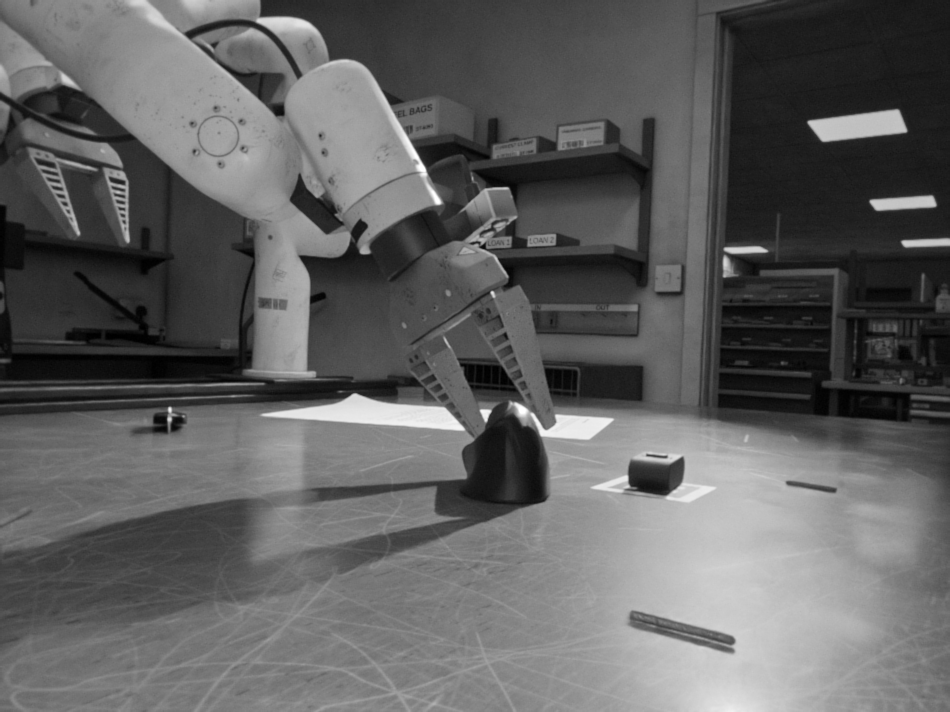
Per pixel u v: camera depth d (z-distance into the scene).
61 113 0.868
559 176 2.563
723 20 2.340
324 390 1.332
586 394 2.103
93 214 3.640
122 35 0.512
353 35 3.206
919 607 0.323
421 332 0.590
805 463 0.754
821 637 0.283
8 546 0.358
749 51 4.031
